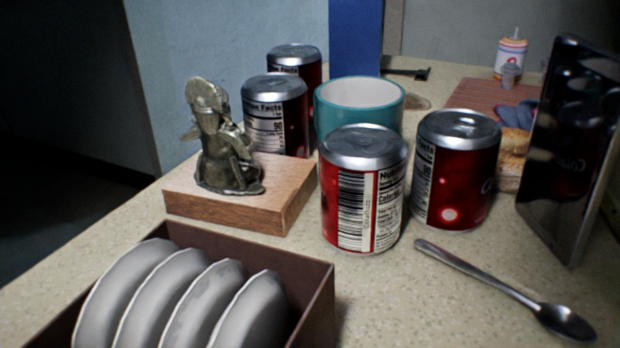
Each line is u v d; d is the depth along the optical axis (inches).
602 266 14.43
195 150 87.62
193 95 14.45
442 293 13.69
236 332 8.59
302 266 11.01
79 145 87.46
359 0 25.09
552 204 14.66
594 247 15.17
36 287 14.38
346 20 25.84
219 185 16.12
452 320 12.84
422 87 27.21
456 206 15.20
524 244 15.40
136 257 10.18
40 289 14.30
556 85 13.92
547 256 14.88
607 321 12.66
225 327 8.51
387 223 14.53
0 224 77.21
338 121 16.23
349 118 15.98
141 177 82.94
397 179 13.92
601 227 16.02
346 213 14.23
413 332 12.54
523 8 43.17
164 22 73.83
